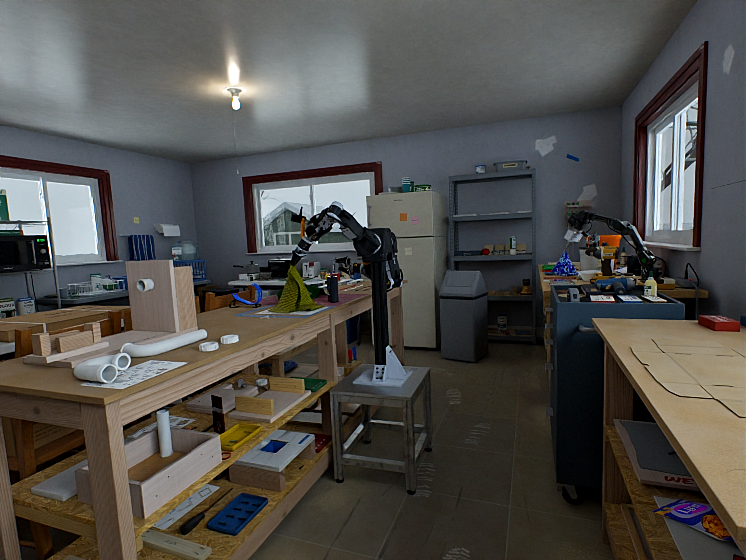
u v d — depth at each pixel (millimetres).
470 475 2082
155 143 4919
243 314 2000
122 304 5138
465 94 3680
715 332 1286
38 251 3788
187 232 6113
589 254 2475
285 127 4480
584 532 1655
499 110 4204
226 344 1409
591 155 4353
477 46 2750
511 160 4368
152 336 1504
